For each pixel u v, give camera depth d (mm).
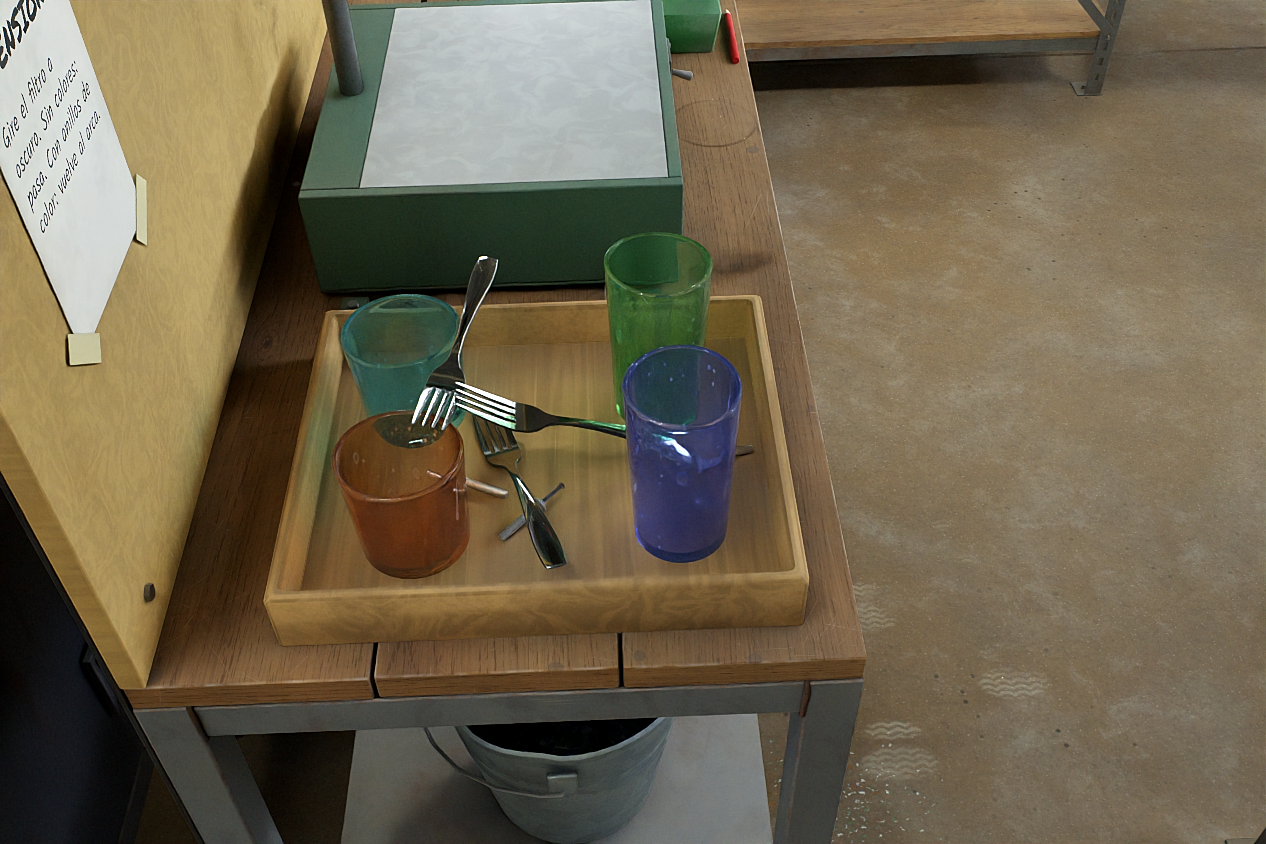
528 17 1253
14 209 675
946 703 1797
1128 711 1783
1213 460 2121
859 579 1956
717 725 1550
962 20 2880
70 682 1377
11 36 676
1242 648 1855
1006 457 2134
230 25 1084
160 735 876
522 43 1217
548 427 986
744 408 997
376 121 1122
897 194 2678
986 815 1675
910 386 2260
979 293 2441
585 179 1053
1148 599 1920
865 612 1912
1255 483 2083
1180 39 3122
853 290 2454
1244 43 3103
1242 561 1969
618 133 1101
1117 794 1694
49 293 714
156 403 874
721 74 1384
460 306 1032
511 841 1448
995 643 1868
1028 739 1755
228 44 1076
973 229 2586
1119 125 2852
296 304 1116
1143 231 2572
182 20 960
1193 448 2141
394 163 1074
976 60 3067
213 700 850
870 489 2088
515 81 1167
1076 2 2931
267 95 1195
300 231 1193
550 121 1117
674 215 1067
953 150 2792
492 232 1072
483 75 1175
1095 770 1719
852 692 870
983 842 1649
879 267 2503
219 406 1014
